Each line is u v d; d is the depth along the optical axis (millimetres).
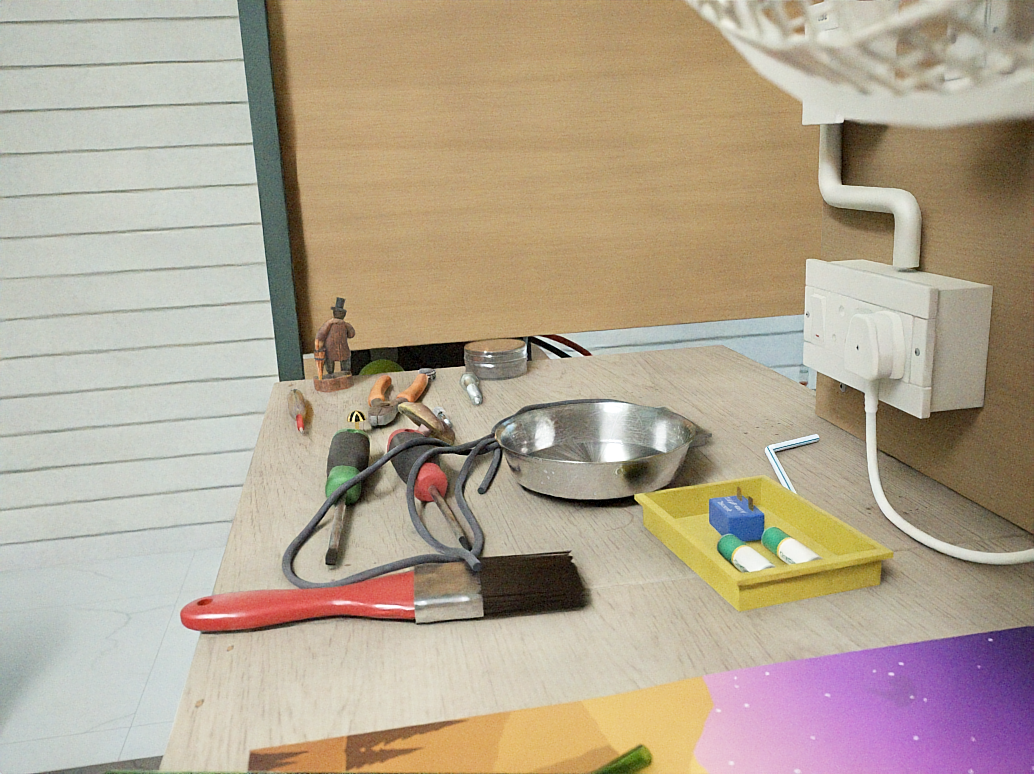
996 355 608
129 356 2593
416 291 1185
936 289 595
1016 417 594
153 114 2458
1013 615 497
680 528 573
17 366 2548
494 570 542
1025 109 165
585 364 1101
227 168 2521
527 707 436
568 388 997
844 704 425
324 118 1117
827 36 191
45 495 2643
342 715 437
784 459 750
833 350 719
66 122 2427
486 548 610
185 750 416
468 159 1157
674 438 734
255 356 2652
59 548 2681
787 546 554
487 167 1163
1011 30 507
